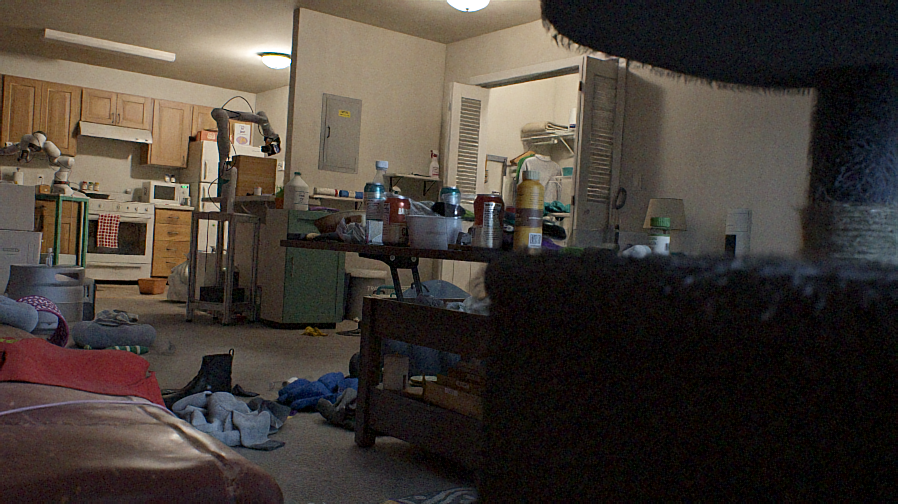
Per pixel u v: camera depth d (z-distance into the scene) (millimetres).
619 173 5672
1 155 8278
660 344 288
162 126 9462
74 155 8916
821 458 238
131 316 4300
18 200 6465
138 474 645
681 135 5295
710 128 5125
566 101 7586
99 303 6670
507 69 6665
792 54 610
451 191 2420
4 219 6401
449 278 6778
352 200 6670
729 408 264
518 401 350
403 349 3449
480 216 1689
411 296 3569
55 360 948
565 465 325
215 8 6631
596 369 313
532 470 341
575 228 5577
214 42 7813
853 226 626
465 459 2131
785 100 4735
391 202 1959
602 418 302
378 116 6936
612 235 5400
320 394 3027
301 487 2069
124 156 9542
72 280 4766
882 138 618
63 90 8801
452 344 2194
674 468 281
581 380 320
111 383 980
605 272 309
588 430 315
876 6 479
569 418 324
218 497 666
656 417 288
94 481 621
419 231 1856
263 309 5775
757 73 657
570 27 574
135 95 9280
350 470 2251
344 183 6765
